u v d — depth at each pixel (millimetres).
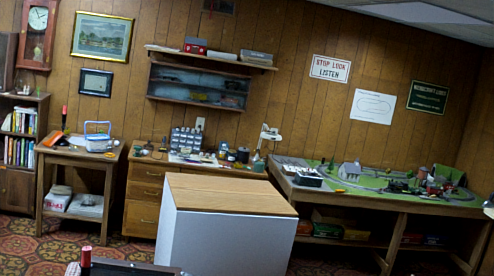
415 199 3564
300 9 3869
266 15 3839
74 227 3731
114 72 3763
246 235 2760
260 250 2818
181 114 3950
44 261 3112
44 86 3694
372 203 3469
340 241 3973
